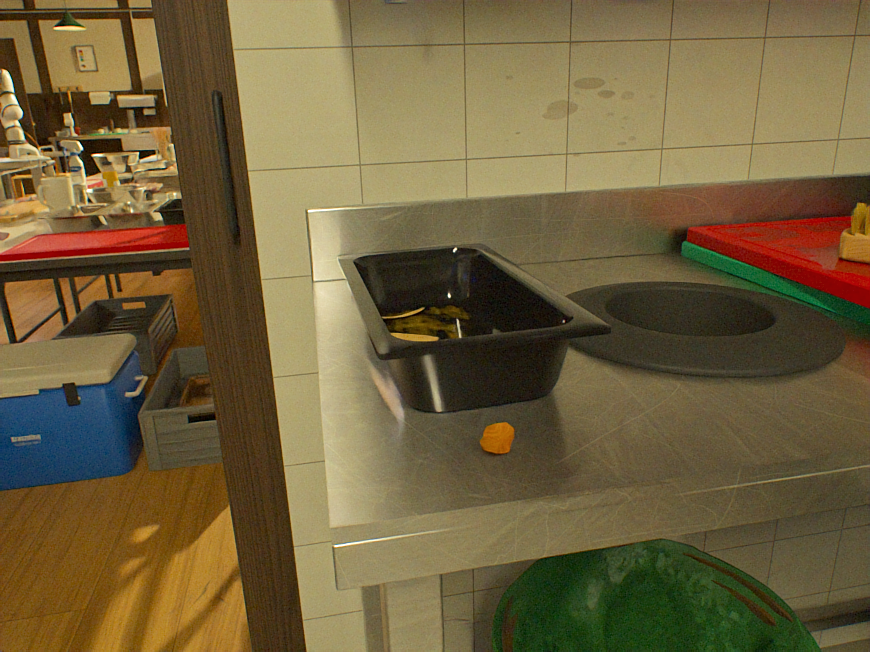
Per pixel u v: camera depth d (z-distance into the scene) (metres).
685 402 0.499
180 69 0.927
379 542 0.375
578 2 0.872
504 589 1.156
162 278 4.622
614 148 0.944
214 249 1.013
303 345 0.946
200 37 0.920
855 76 0.981
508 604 0.868
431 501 0.387
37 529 1.857
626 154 0.950
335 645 1.124
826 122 0.995
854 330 0.633
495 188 0.929
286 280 0.912
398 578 0.385
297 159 0.865
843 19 0.950
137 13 8.493
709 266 0.886
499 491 0.394
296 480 1.011
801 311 0.650
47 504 1.975
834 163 1.020
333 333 0.679
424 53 0.854
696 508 0.412
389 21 0.835
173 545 1.766
